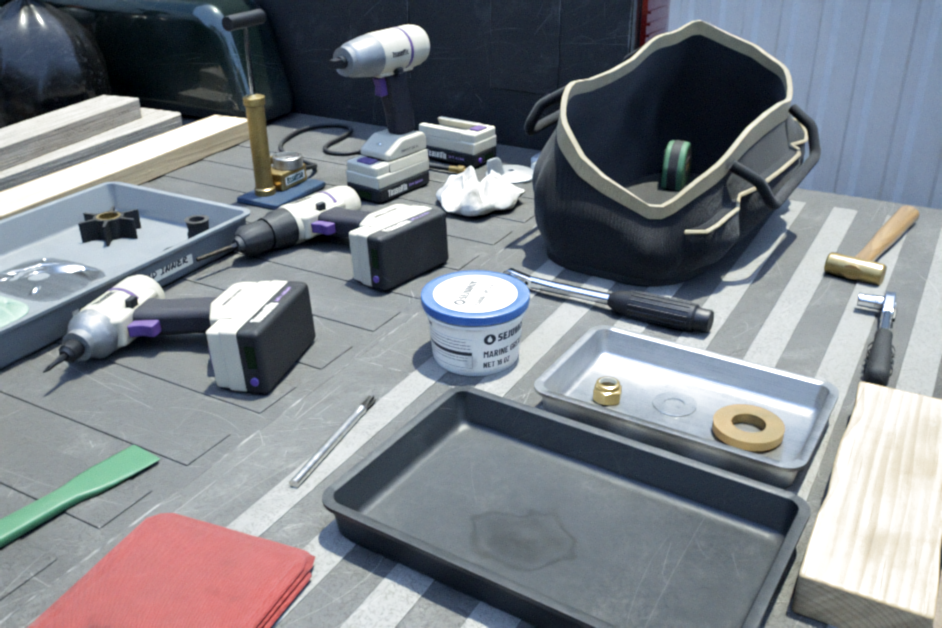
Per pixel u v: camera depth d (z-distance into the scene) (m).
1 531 0.748
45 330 1.037
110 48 1.937
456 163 1.636
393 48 1.393
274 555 0.704
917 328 1.057
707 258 1.130
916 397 0.857
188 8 1.798
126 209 1.416
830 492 0.737
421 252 1.197
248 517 0.767
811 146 1.272
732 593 0.681
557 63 1.629
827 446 0.853
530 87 1.675
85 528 0.770
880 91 3.144
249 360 0.928
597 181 1.134
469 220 1.399
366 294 1.169
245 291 1.015
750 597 0.677
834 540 0.682
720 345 1.027
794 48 3.448
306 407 0.926
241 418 0.916
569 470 0.817
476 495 0.786
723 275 1.195
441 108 1.793
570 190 1.156
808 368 0.980
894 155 3.133
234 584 0.677
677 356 0.956
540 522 0.754
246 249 1.240
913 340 1.031
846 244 1.283
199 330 1.028
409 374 0.978
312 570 0.710
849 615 0.645
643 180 1.498
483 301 0.959
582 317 1.091
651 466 0.784
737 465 0.800
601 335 0.993
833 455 0.840
